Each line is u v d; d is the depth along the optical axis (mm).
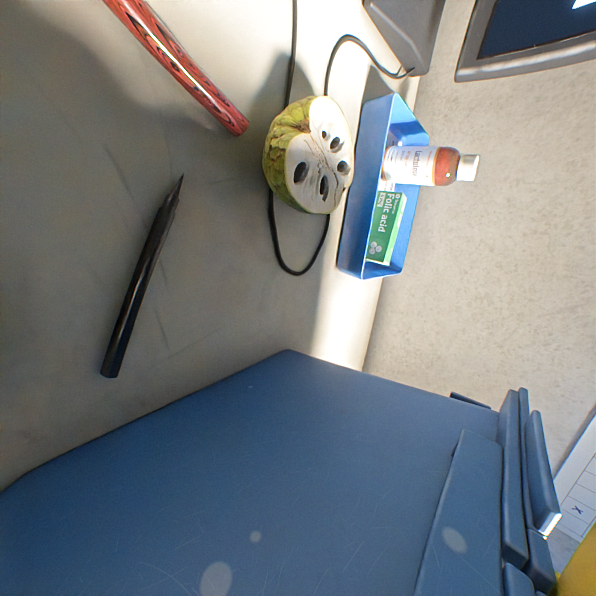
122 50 144
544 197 383
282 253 305
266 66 215
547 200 381
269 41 210
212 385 271
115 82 145
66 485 156
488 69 305
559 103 359
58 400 169
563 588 105
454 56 417
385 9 284
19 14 118
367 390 269
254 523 141
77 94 135
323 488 163
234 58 193
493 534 117
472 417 227
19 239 134
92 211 156
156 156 174
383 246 394
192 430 208
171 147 180
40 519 138
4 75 118
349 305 475
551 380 417
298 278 341
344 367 314
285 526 140
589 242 363
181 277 219
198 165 200
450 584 100
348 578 118
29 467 167
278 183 210
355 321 516
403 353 574
